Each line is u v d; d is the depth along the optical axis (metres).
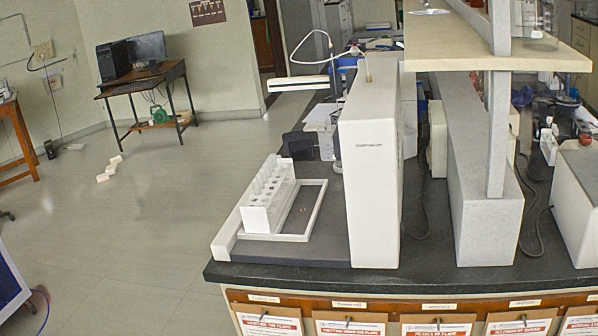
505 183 0.730
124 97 4.657
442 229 0.895
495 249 0.736
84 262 2.404
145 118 4.708
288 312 0.858
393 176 0.702
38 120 4.378
